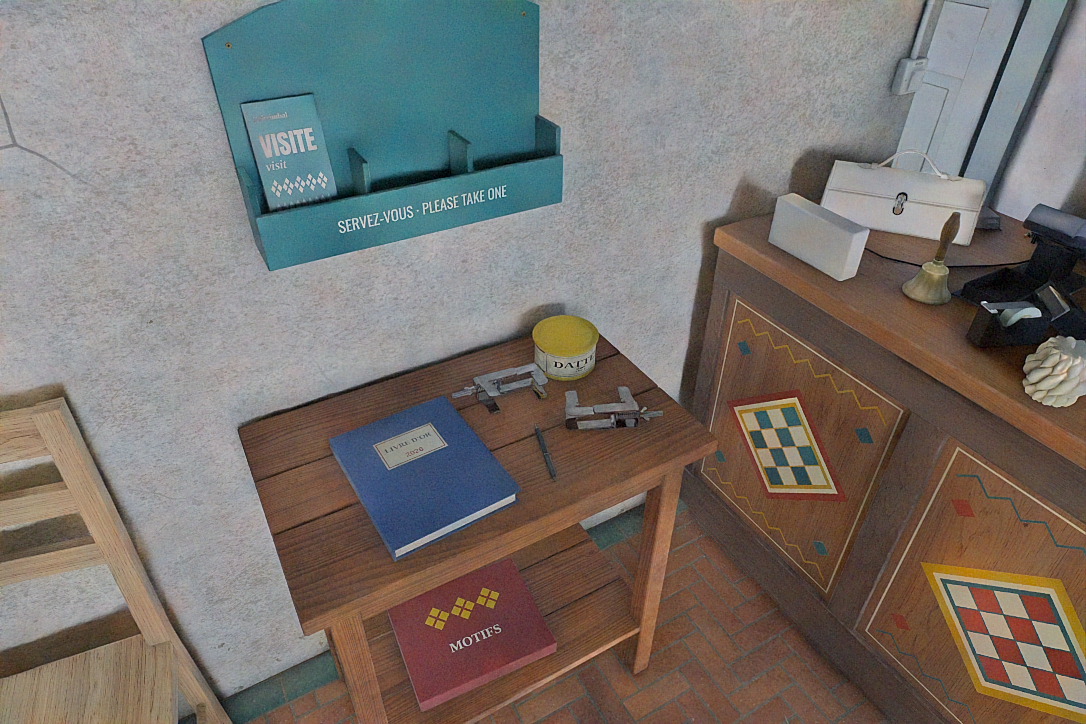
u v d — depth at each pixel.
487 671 1.407
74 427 1.006
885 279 1.323
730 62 1.360
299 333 1.200
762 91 1.444
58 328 1.001
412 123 1.089
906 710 1.440
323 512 1.063
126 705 1.128
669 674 1.649
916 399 1.198
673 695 1.608
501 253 1.326
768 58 1.404
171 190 0.980
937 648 1.340
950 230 1.198
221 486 1.285
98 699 1.136
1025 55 2.370
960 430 1.142
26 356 0.999
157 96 0.912
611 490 1.111
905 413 1.246
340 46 0.978
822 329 1.336
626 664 1.658
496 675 1.424
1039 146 2.459
